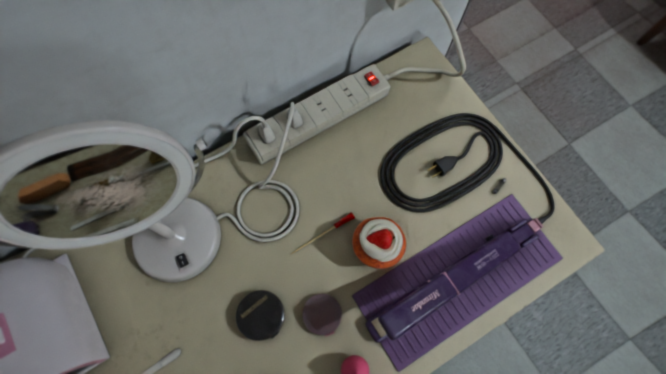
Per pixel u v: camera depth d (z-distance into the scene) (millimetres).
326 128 669
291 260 607
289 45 577
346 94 659
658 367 1257
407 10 668
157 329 576
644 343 1276
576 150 1477
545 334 1280
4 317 495
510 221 625
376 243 546
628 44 1618
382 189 643
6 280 516
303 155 660
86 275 599
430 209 628
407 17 685
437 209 633
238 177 648
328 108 651
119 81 465
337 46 644
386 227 553
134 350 567
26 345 490
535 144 1483
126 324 578
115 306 585
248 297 574
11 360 482
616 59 1597
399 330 480
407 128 676
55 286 541
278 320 564
